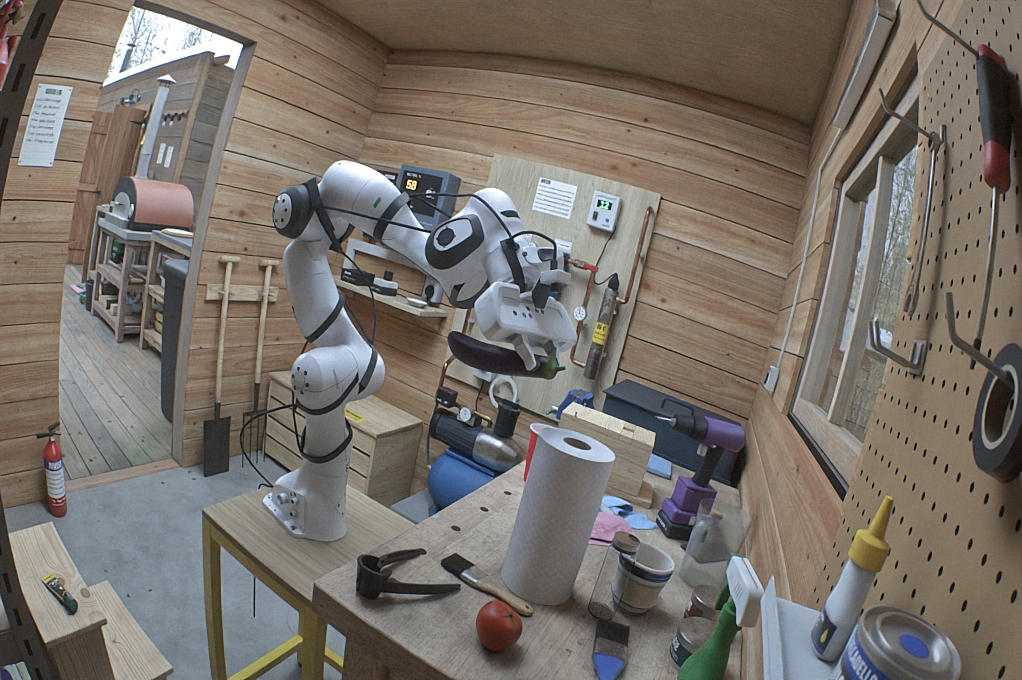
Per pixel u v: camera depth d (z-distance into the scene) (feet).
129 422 8.066
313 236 3.467
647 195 7.531
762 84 5.990
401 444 8.822
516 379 8.537
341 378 3.343
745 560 1.850
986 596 0.490
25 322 4.119
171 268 8.212
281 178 8.045
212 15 5.447
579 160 7.983
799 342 4.237
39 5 0.442
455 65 8.748
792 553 2.344
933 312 1.115
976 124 0.793
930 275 1.175
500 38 7.646
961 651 0.501
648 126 7.508
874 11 1.857
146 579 4.903
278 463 9.205
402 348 9.460
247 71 6.548
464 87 8.697
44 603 2.114
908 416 1.173
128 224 11.028
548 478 2.517
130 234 10.721
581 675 2.118
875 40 2.070
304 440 3.617
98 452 6.662
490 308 2.571
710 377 7.399
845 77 3.668
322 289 3.504
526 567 2.587
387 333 9.578
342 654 5.405
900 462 1.148
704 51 5.826
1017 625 0.344
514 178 8.352
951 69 0.934
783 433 3.835
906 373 1.268
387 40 8.776
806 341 4.115
